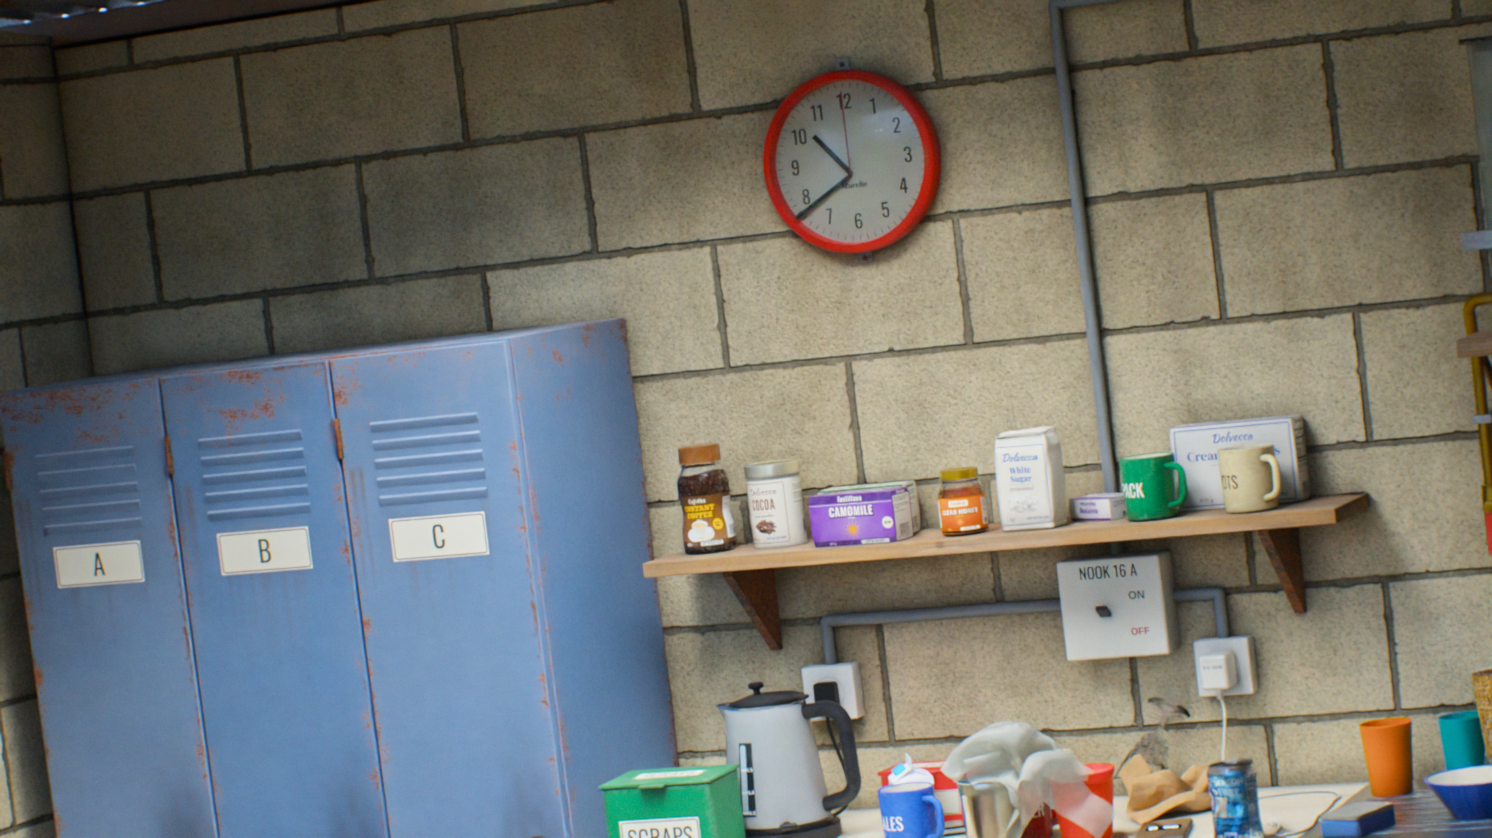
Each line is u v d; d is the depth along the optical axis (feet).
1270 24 18.742
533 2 20.234
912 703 19.803
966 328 19.495
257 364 19.552
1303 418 18.872
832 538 19.264
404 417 19.182
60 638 20.087
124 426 19.810
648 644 20.103
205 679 19.771
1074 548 19.389
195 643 19.773
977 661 19.646
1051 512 18.827
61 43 21.362
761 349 19.932
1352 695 18.911
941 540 18.949
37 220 21.112
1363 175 18.639
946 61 19.397
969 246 19.447
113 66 21.247
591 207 20.221
